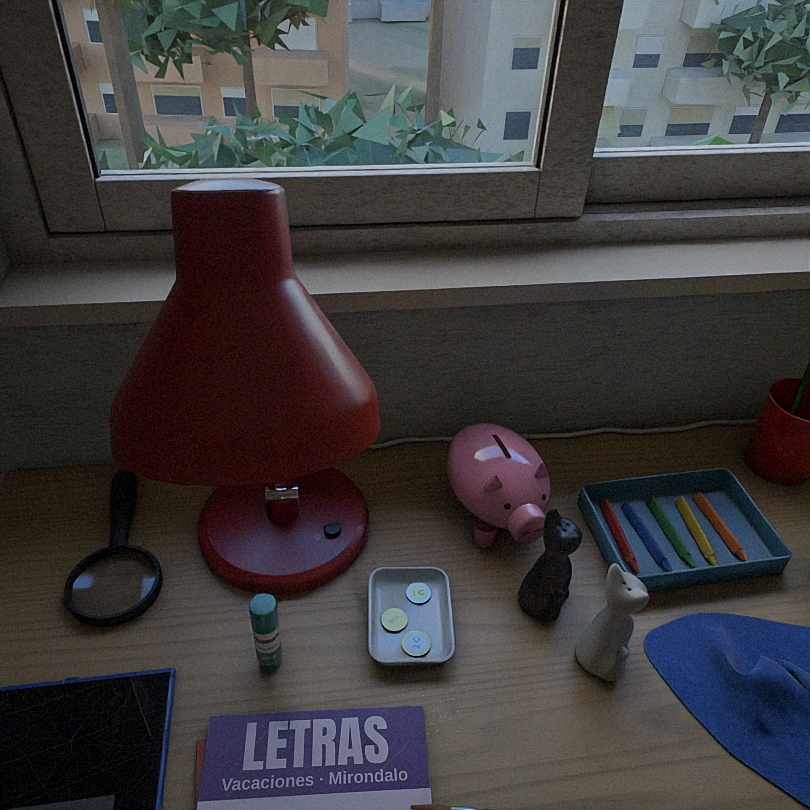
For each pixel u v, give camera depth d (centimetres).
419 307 74.4
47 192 70.8
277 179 72.9
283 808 55.4
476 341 80.7
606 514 79.0
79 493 80.1
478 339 80.5
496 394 85.8
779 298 82.6
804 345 87.5
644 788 58.6
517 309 78.8
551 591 67.7
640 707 63.6
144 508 78.8
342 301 72.8
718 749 61.1
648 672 66.1
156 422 33.5
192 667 65.1
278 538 73.6
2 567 72.5
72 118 67.0
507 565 74.5
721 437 90.3
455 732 61.4
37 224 71.9
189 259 34.4
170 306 35.3
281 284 35.4
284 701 63.0
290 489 74.0
